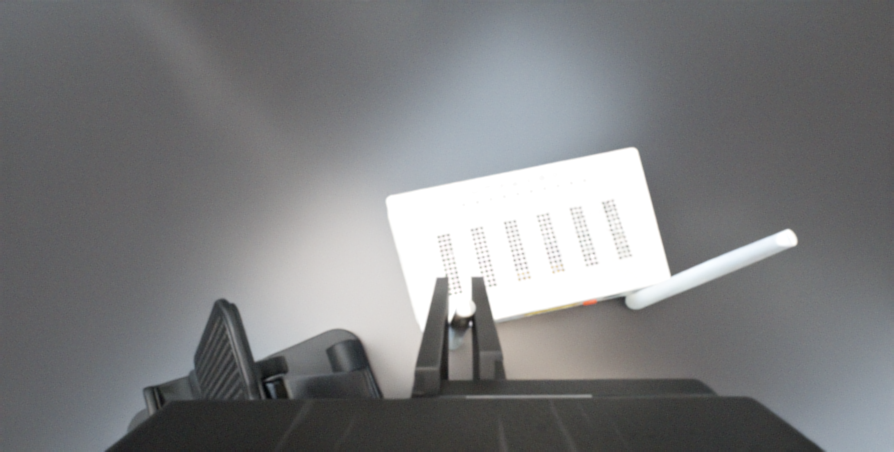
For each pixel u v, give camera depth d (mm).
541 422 70
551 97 290
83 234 266
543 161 278
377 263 261
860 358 247
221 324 127
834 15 306
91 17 306
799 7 308
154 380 244
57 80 293
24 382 244
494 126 284
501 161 278
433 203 244
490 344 97
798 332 250
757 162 277
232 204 271
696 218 268
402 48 299
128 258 262
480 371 93
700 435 66
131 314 254
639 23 304
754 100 289
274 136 283
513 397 85
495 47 300
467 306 119
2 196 272
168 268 260
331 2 309
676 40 301
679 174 275
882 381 244
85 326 252
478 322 112
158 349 249
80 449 235
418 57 298
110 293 257
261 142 281
